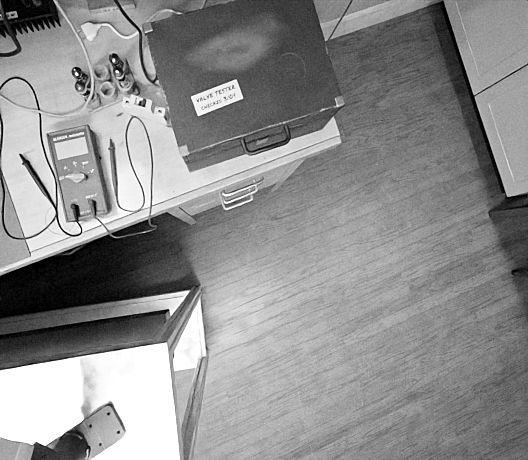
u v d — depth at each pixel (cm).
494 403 175.5
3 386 62.6
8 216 67.1
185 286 158.9
